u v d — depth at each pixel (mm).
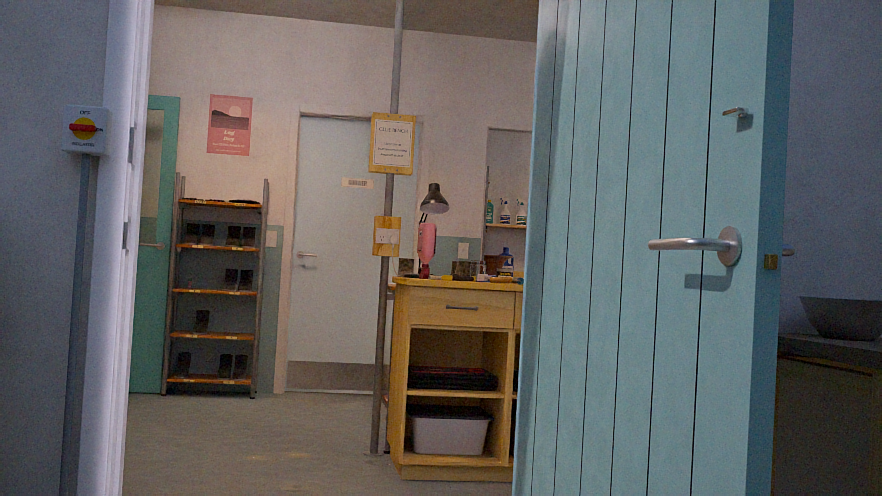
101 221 1894
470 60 6486
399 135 4399
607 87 1636
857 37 2197
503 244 8758
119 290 1908
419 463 3859
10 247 1878
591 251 1661
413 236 6460
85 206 1869
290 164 6255
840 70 2188
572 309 1737
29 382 1879
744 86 1184
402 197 6452
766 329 1134
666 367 1347
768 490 1132
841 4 2191
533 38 6456
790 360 1957
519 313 3920
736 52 1208
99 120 1851
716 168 1241
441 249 6430
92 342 1887
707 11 1292
